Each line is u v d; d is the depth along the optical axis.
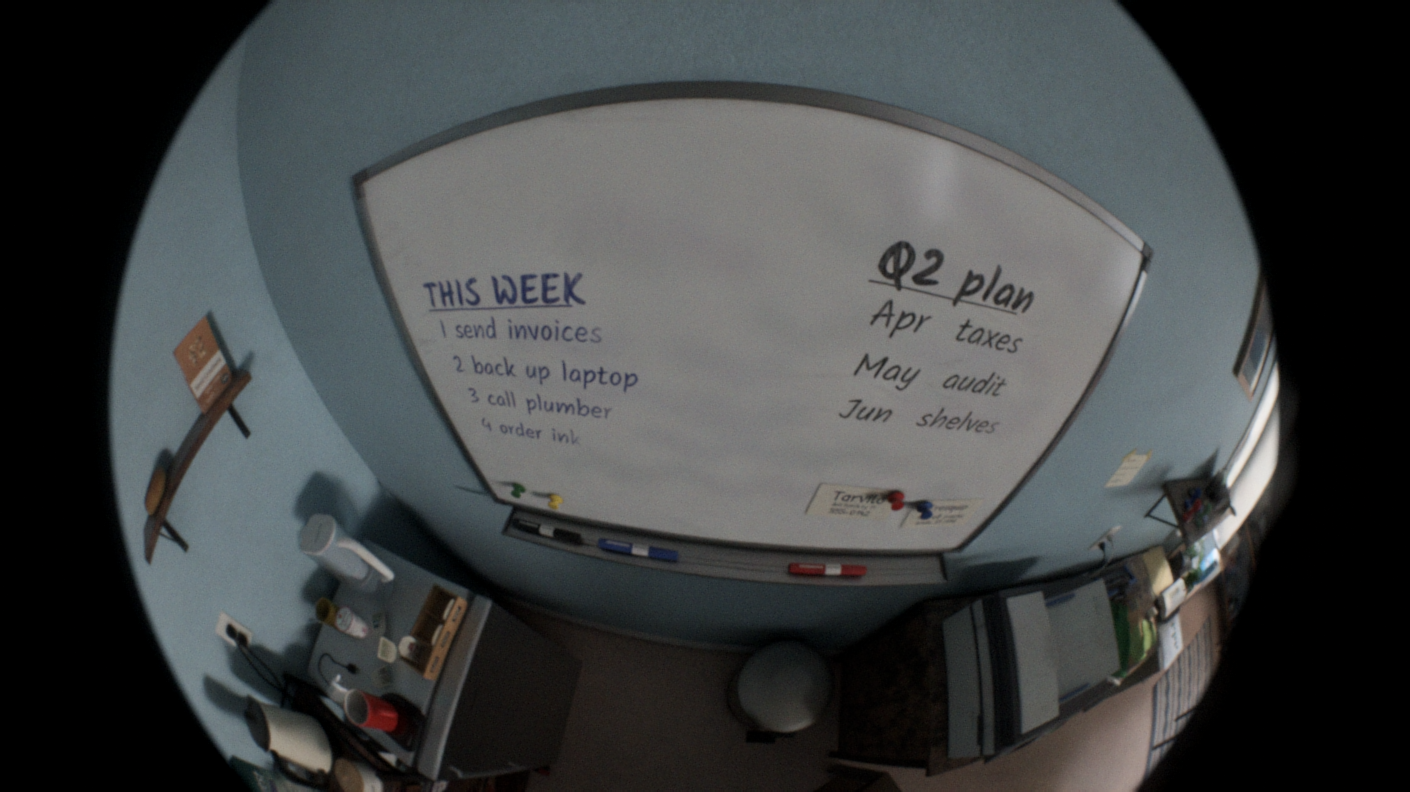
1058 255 0.195
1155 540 0.530
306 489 0.524
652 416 0.406
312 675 0.347
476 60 0.174
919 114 0.165
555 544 0.575
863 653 0.953
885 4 0.118
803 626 0.935
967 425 0.342
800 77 0.180
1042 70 0.097
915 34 0.129
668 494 0.505
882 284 0.264
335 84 0.144
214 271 0.193
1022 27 0.076
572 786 0.782
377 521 0.773
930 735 0.447
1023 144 0.156
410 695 0.425
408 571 0.643
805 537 0.538
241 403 0.329
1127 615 0.415
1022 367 0.279
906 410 0.345
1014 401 0.308
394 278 0.320
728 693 1.077
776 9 0.143
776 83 0.186
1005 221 0.197
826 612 0.828
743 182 0.232
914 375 0.314
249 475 0.346
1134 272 0.158
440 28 0.140
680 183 0.239
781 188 0.230
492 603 0.637
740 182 0.232
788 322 0.304
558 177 0.242
